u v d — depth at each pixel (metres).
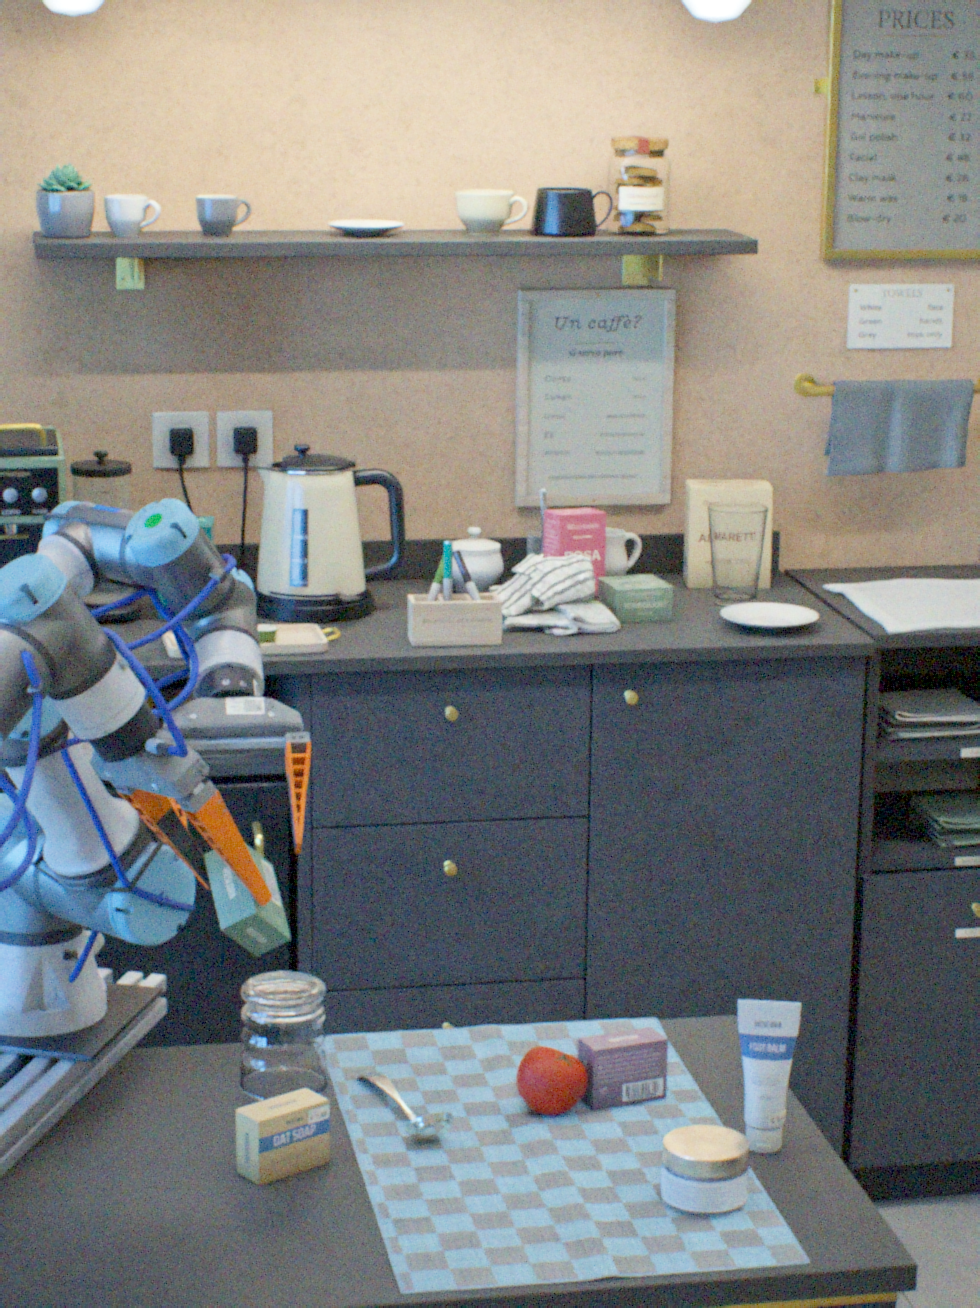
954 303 4.235
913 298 4.218
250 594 2.469
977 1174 4.149
